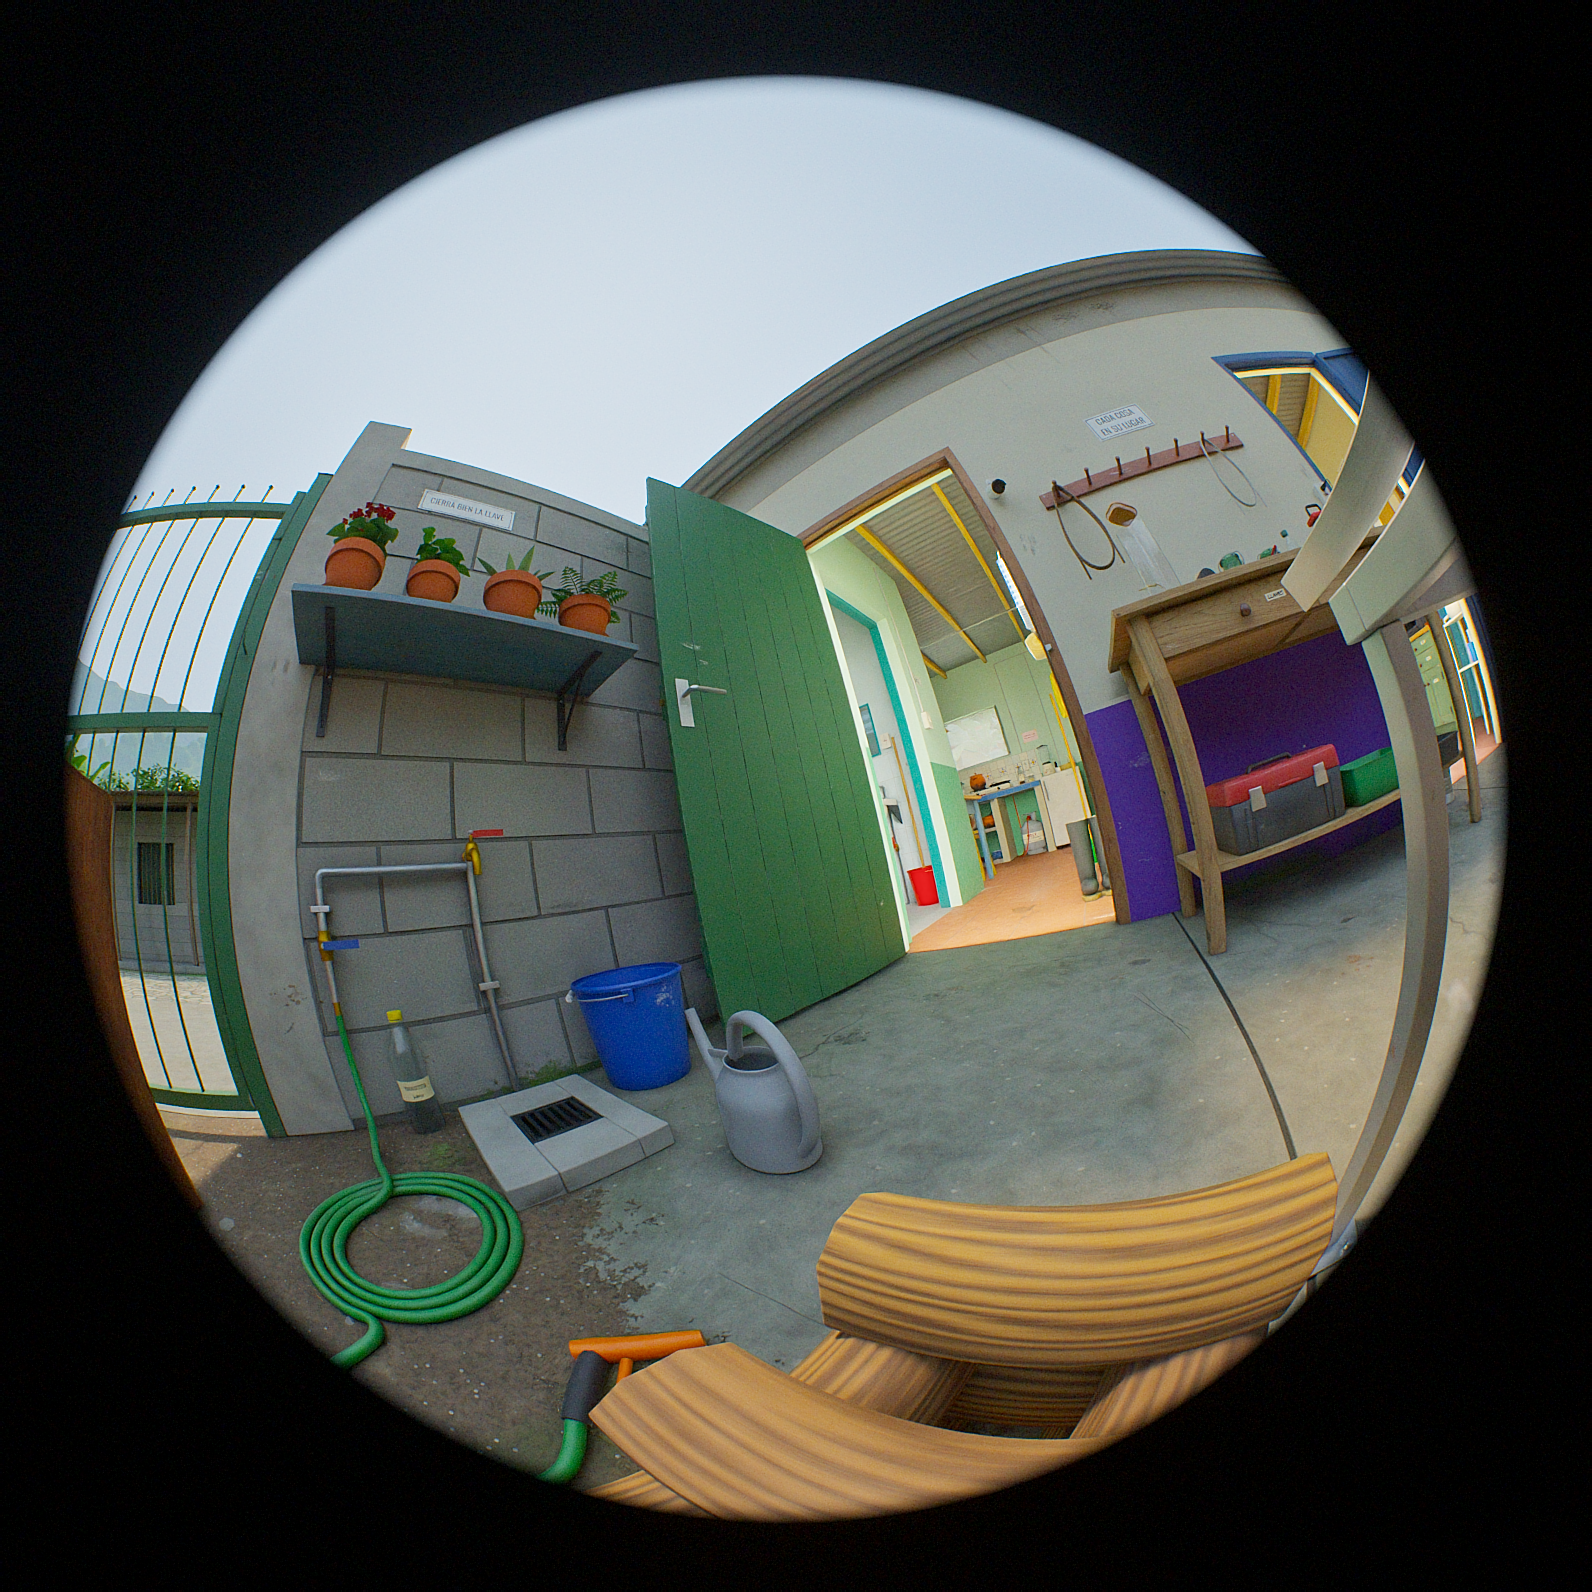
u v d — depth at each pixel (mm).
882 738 3450
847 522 1894
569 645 983
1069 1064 553
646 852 1312
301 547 541
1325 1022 222
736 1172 495
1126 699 1157
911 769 2855
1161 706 751
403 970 686
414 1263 172
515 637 878
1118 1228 76
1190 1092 325
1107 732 1205
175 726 255
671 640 1283
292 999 439
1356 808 417
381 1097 525
